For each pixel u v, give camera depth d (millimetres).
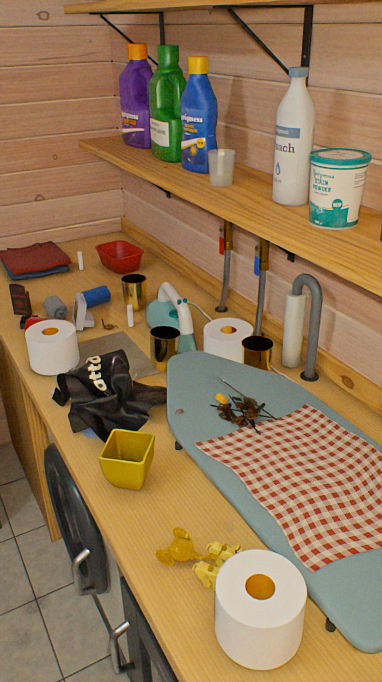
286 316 1405
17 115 2056
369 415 1281
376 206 1156
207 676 779
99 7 1478
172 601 880
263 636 743
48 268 2001
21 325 1667
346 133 1178
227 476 1000
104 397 1249
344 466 1015
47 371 1433
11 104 2034
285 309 1405
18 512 2261
